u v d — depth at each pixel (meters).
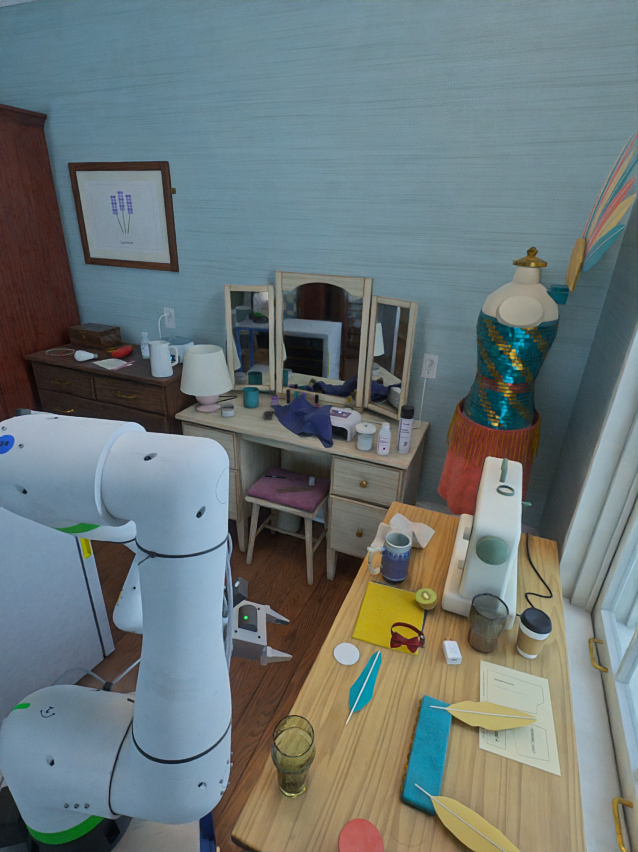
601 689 1.108
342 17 1.737
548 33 1.531
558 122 1.608
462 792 0.787
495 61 1.612
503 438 1.541
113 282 2.658
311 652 1.881
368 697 0.937
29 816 0.602
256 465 2.347
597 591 1.293
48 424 0.511
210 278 2.396
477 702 0.916
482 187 1.771
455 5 1.596
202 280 2.420
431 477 2.337
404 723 0.892
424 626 1.108
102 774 0.562
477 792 0.788
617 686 1.052
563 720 0.907
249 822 0.739
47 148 2.482
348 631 1.088
